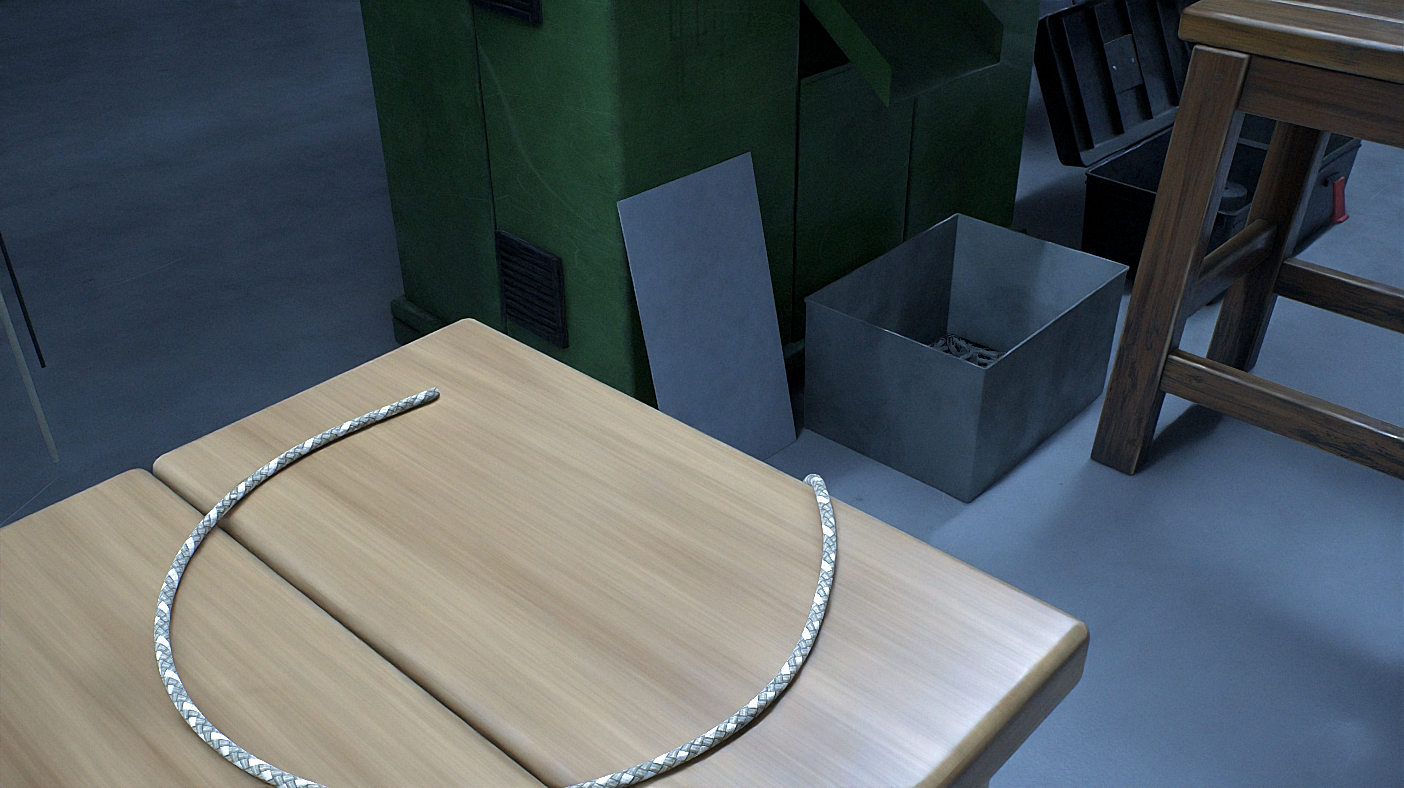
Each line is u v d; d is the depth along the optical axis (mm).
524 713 358
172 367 1919
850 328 1615
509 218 1633
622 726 354
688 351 1561
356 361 1926
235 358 1939
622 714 358
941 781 338
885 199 1827
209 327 2025
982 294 1897
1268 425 1488
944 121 1857
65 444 1744
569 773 340
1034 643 380
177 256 2251
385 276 2172
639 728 353
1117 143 2193
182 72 3157
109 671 375
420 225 1810
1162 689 1323
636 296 1490
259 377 1890
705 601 398
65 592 406
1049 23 2117
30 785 339
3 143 2748
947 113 1855
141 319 2051
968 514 1582
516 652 379
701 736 345
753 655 377
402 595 402
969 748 347
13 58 3278
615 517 435
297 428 485
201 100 2973
